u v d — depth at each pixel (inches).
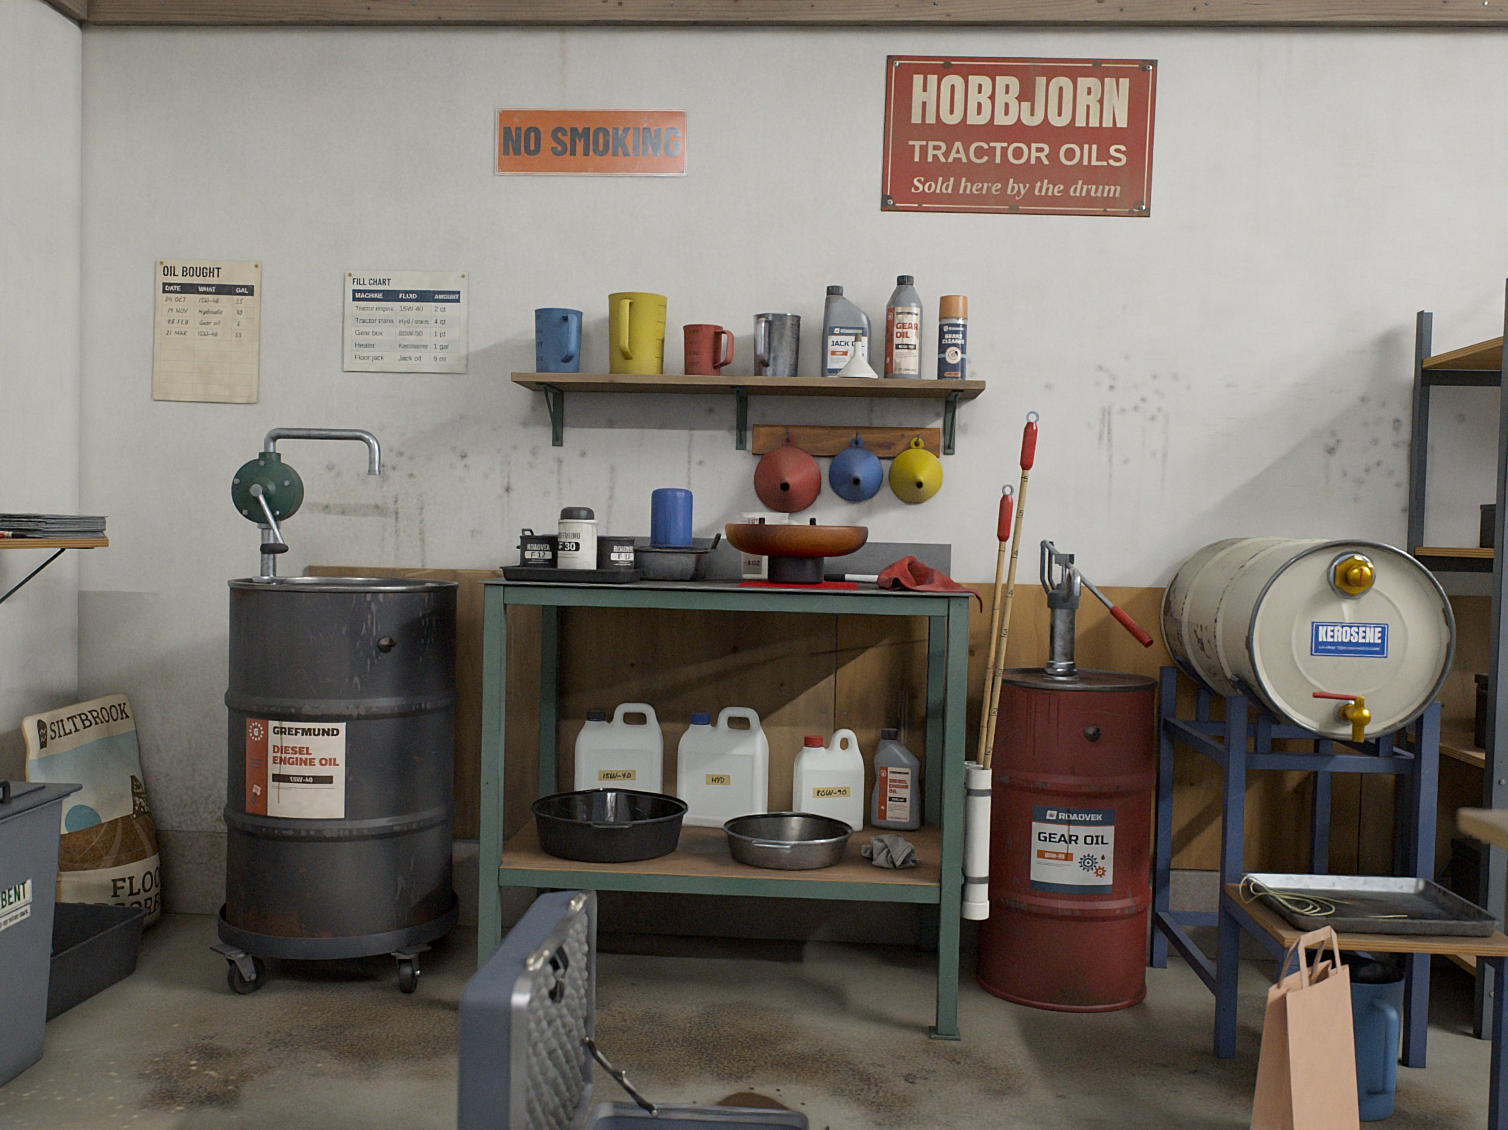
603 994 109.85
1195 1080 95.28
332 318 127.34
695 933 126.12
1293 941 85.58
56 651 126.45
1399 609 95.49
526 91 125.47
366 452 127.56
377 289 126.81
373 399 127.35
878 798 119.86
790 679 125.36
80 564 129.69
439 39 125.81
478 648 127.11
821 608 101.68
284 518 113.97
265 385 127.96
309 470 127.97
